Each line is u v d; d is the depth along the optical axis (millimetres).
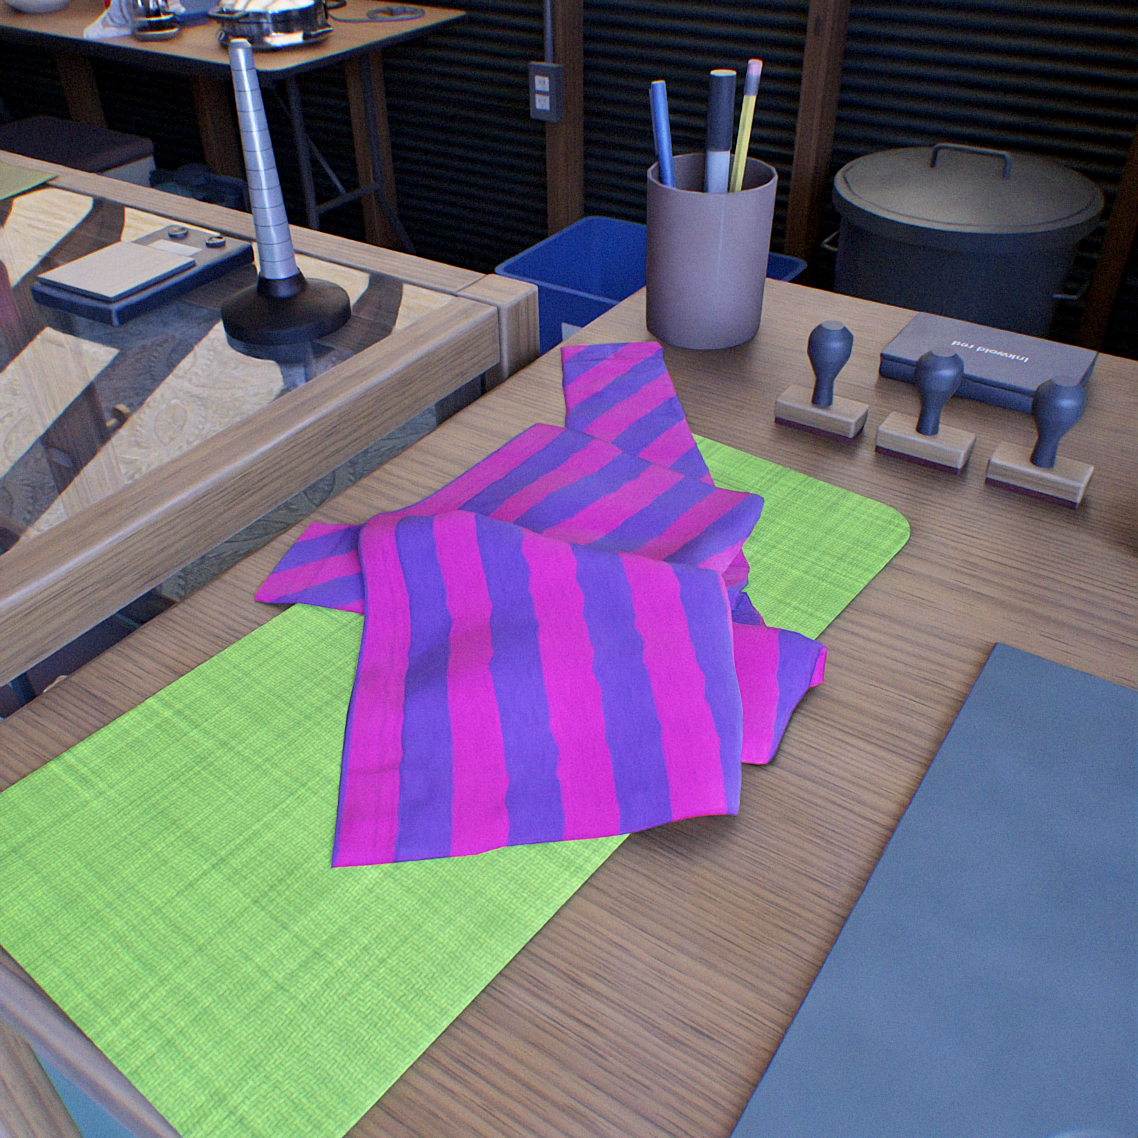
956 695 453
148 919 373
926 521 552
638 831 401
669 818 393
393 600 494
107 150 2986
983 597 504
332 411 602
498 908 373
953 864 383
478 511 556
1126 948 356
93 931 369
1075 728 433
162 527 528
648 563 465
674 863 389
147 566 528
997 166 1846
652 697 420
